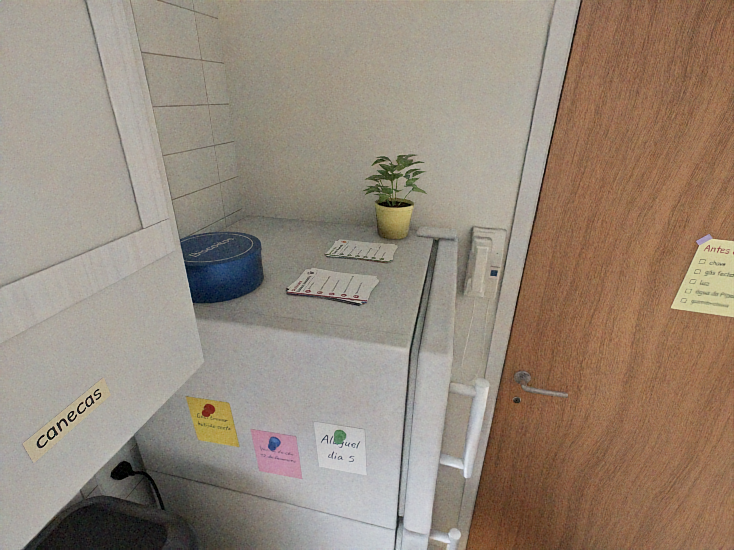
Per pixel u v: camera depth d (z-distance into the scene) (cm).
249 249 70.2
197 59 93.7
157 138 42.1
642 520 135.8
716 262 96.5
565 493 138.8
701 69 82.1
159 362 46.2
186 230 96.4
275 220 110.3
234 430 72.0
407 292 71.6
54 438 34.4
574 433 127.3
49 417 33.7
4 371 29.8
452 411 135.2
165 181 43.9
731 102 83.2
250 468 75.8
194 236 76.0
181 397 71.6
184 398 71.6
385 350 56.5
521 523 150.2
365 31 93.2
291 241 95.1
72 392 35.6
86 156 34.3
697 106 84.8
